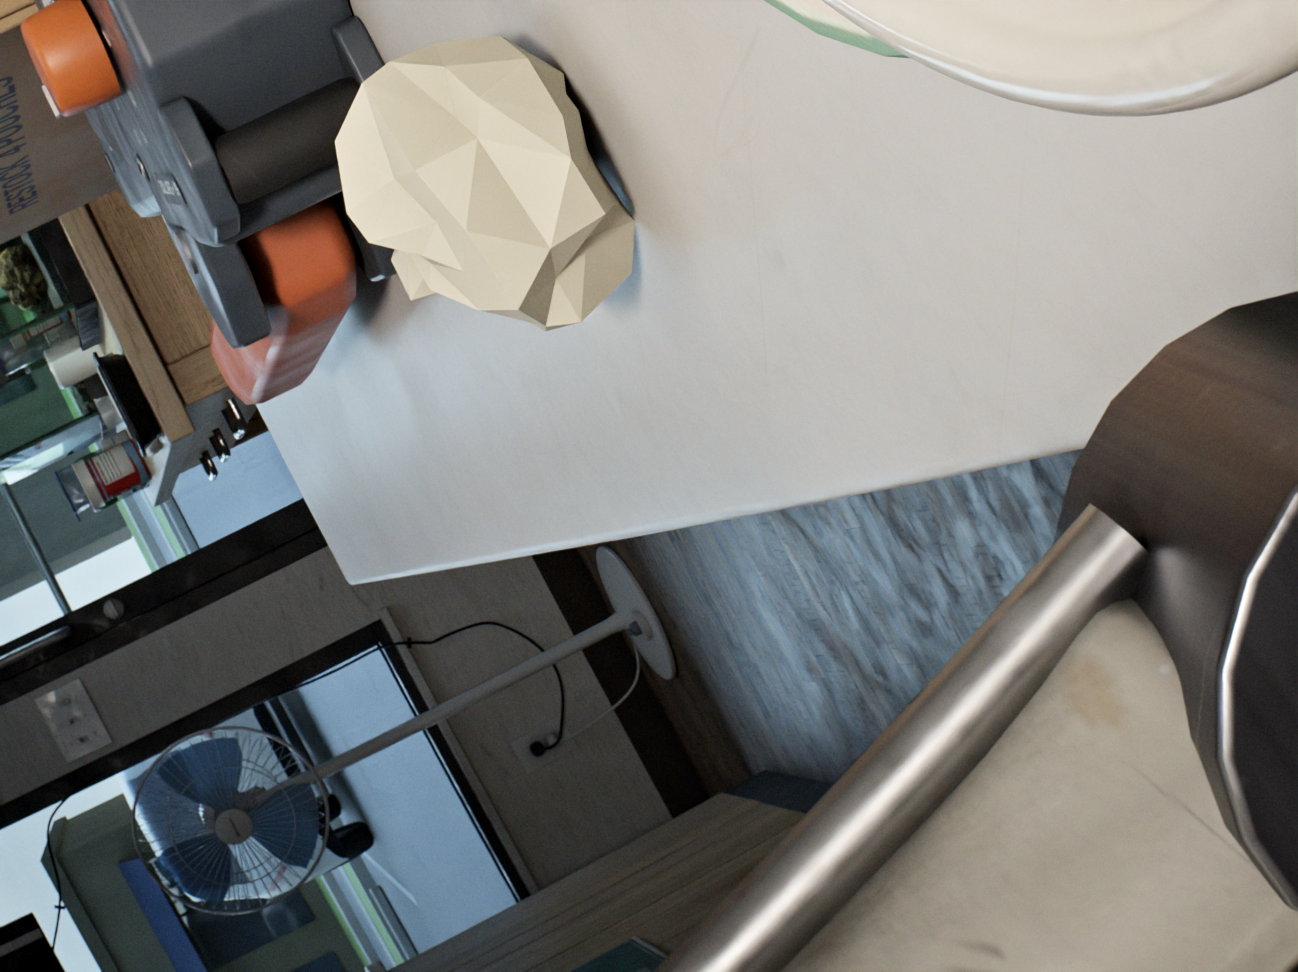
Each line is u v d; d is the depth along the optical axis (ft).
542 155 1.069
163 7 1.462
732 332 1.069
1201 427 0.180
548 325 1.111
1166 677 0.165
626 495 1.407
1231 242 0.622
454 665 17.534
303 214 1.670
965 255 0.791
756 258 0.993
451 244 1.081
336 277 1.687
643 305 1.186
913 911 0.170
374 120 1.102
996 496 9.500
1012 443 0.823
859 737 12.990
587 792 17.476
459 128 1.087
